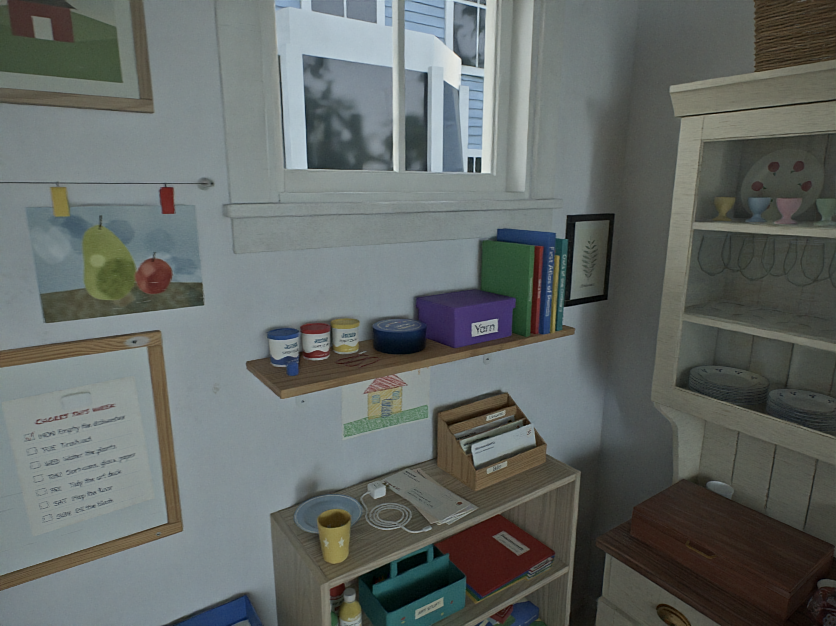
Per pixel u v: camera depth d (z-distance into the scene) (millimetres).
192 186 1092
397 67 1395
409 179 1472
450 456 1501
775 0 1265
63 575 1095
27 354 972
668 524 1460
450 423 1553
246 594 1341
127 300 1015
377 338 1291
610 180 1823
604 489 2101
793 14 1145
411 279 1440
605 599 1590
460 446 1463
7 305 958
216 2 1037
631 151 1821
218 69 1077
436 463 1577
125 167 1019
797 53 1154
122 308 1013
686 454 1688
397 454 1528
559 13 1529
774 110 1194
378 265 1374
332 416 1383
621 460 2017
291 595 1270
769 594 1263
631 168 1829
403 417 1513
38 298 982
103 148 994
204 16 1045
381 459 1499
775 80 1159
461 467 1466
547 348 1806
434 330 1378
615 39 1705
